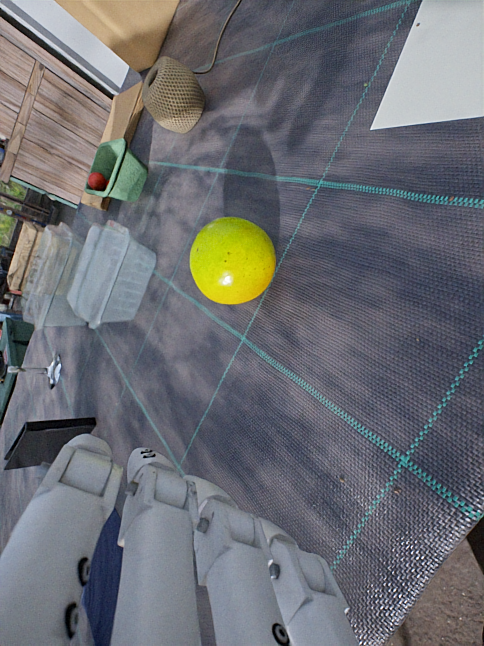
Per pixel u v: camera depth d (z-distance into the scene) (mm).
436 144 181
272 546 75
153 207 436
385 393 174
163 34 540
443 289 164
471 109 171
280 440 217
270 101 299
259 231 214
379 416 174
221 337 281
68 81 1430
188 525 60
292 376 220
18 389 791
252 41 344
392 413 170
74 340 559
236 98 343
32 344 777
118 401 394
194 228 349
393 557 154
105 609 318
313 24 277
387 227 192
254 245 206
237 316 271
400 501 158
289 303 234
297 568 66
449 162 174
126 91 597
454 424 149
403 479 160
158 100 353
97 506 52
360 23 240
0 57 1252
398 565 151
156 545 51
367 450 175
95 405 441
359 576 163
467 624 652
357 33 240
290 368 223
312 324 217
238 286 210
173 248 373
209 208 336
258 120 306
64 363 573
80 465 58
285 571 67
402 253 183
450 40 186
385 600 152
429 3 201
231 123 339
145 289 402
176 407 307
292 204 252
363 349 188
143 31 520
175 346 329
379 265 191
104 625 313
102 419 417
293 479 203
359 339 191
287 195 258
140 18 509
